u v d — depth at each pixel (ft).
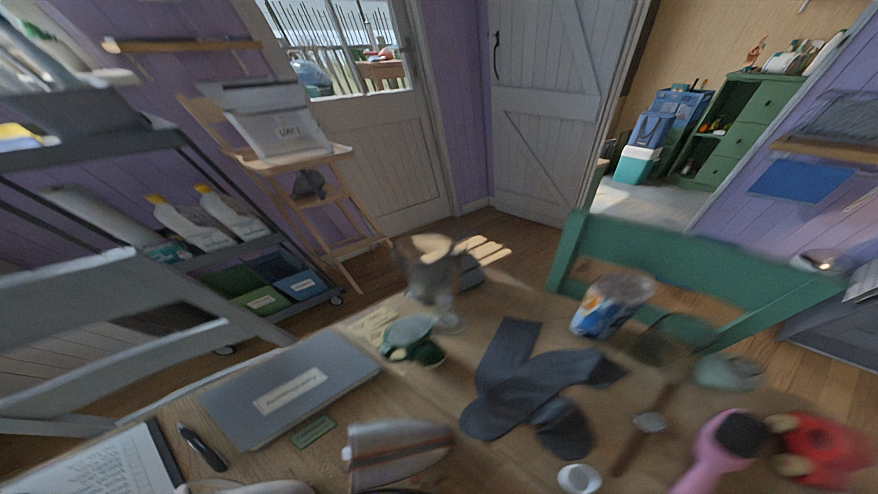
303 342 1.191
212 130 3.032
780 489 0.863
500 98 4.877
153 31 2.615
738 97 6.918
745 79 6.081
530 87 4.507
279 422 0.948
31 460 3.102
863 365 3.890
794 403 1.067
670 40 6.864
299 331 4.424
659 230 1.037
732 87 6.776
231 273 4.002
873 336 3.398
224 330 1.307
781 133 3.383
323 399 1.007
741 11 5.949
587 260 5.772
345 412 1.031
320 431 0.978
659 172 8.567
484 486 0.864
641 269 1.233
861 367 3.944
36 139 2.147
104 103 1.957
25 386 3.161
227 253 3.022
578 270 5.534
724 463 0.862
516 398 1.056
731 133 6.858
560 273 1.470
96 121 1.990
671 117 7.070
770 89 5.960
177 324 3.307
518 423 0.995
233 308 1.250
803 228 3.985
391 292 5.077
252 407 0.986
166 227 3.294
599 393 1.091
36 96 1.780
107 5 2.394
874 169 3.182
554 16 3.662
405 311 1.406
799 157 3.454
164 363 1.271
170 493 0.842
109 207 2.723
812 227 3.916
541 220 6.729
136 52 2.359
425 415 1.023
